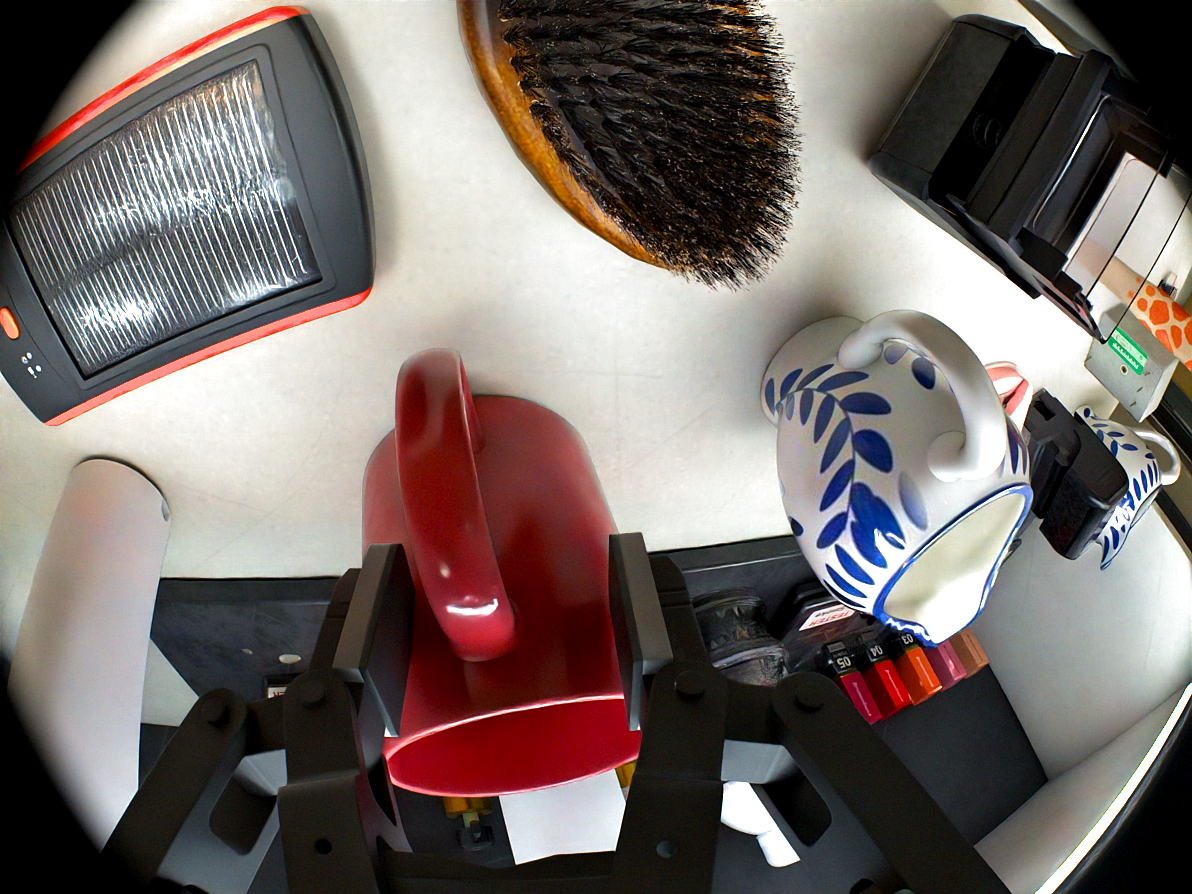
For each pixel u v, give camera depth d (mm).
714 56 92
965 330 214
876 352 149
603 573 139
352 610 98
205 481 161
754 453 228
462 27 89
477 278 146
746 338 186
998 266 123
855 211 160
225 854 59
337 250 113
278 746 74
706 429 211
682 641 99
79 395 108
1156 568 283
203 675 218
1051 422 256
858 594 148
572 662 114
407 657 113
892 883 53
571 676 111
